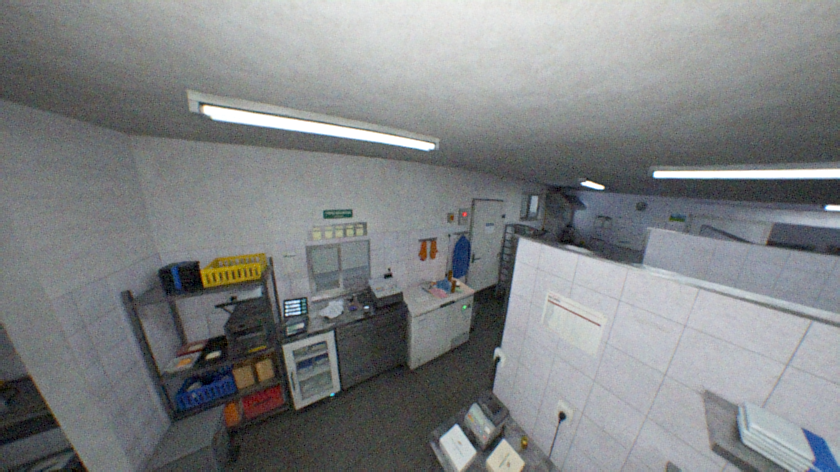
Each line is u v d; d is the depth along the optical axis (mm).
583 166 1736
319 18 344
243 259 1666
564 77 479
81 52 407
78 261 876
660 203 4628
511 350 1265
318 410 1934
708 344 552
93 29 343
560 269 968
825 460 333
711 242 1703
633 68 405
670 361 629
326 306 2163
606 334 802
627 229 5261
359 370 2151
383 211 2540
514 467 917
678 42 319
